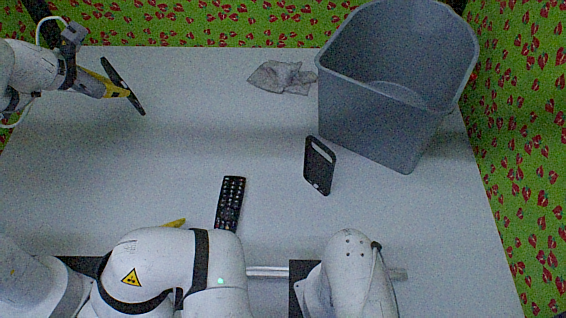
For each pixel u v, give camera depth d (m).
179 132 1.065
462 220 0.919
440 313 0.802
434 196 0.955
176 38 1.238
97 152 1.028
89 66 1.211
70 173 0.991
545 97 0.745
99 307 0.526
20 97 0.702
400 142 0.890
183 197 0.953
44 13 1.135
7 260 0.603
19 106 0.705
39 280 0.686
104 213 0.928
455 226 0.911
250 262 0.862
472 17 1.045
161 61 1.224
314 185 0.972
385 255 0.871
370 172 0.994
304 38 1.230
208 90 1.154
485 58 0.973
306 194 0.958
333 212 0.931
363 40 1.033
